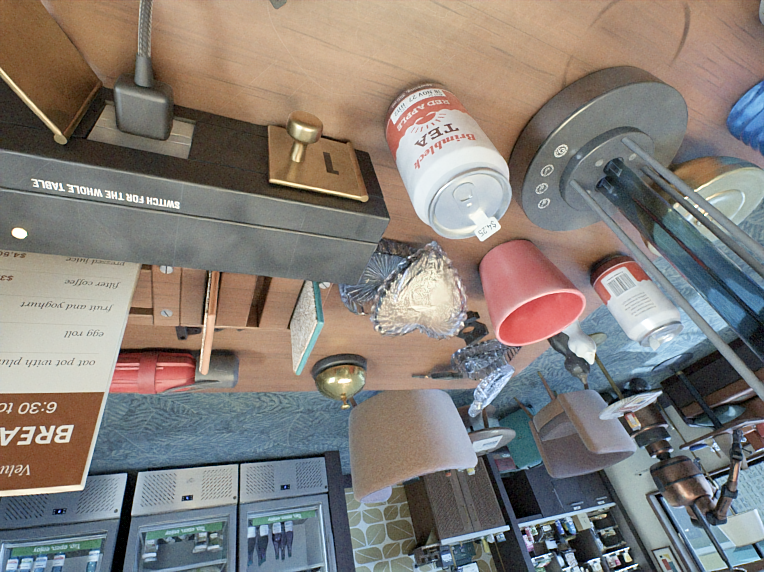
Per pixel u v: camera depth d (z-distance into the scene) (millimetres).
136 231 240
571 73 318
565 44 298
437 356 661
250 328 419
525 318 489
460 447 2159
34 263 283
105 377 249
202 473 3157
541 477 4870
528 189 360
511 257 443
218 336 492
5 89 216
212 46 251
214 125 274
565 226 413
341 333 545
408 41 274
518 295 406
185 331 451
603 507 4893
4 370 230
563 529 4760
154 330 457
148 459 2982
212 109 281
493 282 444
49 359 244
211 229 252
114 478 3139
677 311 470
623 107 312
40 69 196
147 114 226
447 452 2049
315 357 580
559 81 321
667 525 4568
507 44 290
